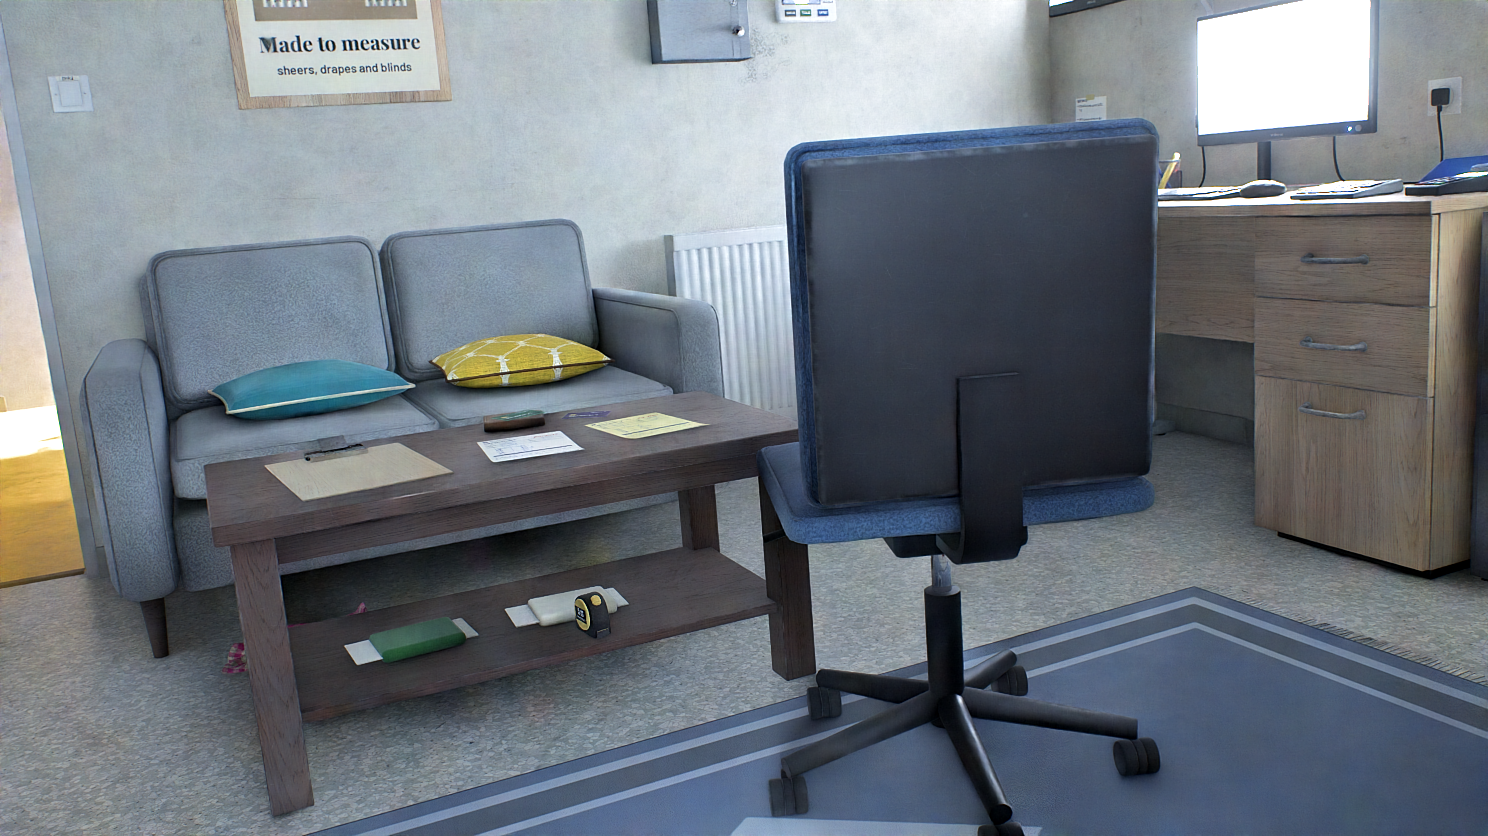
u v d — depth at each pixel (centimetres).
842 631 234.5
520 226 321.1
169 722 215.5
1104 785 168.6
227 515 174.3
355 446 211.6
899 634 230.8
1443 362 228.2
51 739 212.1
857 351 137.3
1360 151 309.9
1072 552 271.1
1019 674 196.7
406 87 323.7
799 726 193.8
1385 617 221.3
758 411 222.8
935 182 133.2
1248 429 354.8
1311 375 250.8
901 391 139.0
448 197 333.6
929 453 141.3
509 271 315.7
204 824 178.0
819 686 196.6
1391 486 237.5
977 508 141.3
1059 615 234.2
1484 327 224.1
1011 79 406.2
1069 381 140.6
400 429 255.1
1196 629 220.8
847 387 138.3
